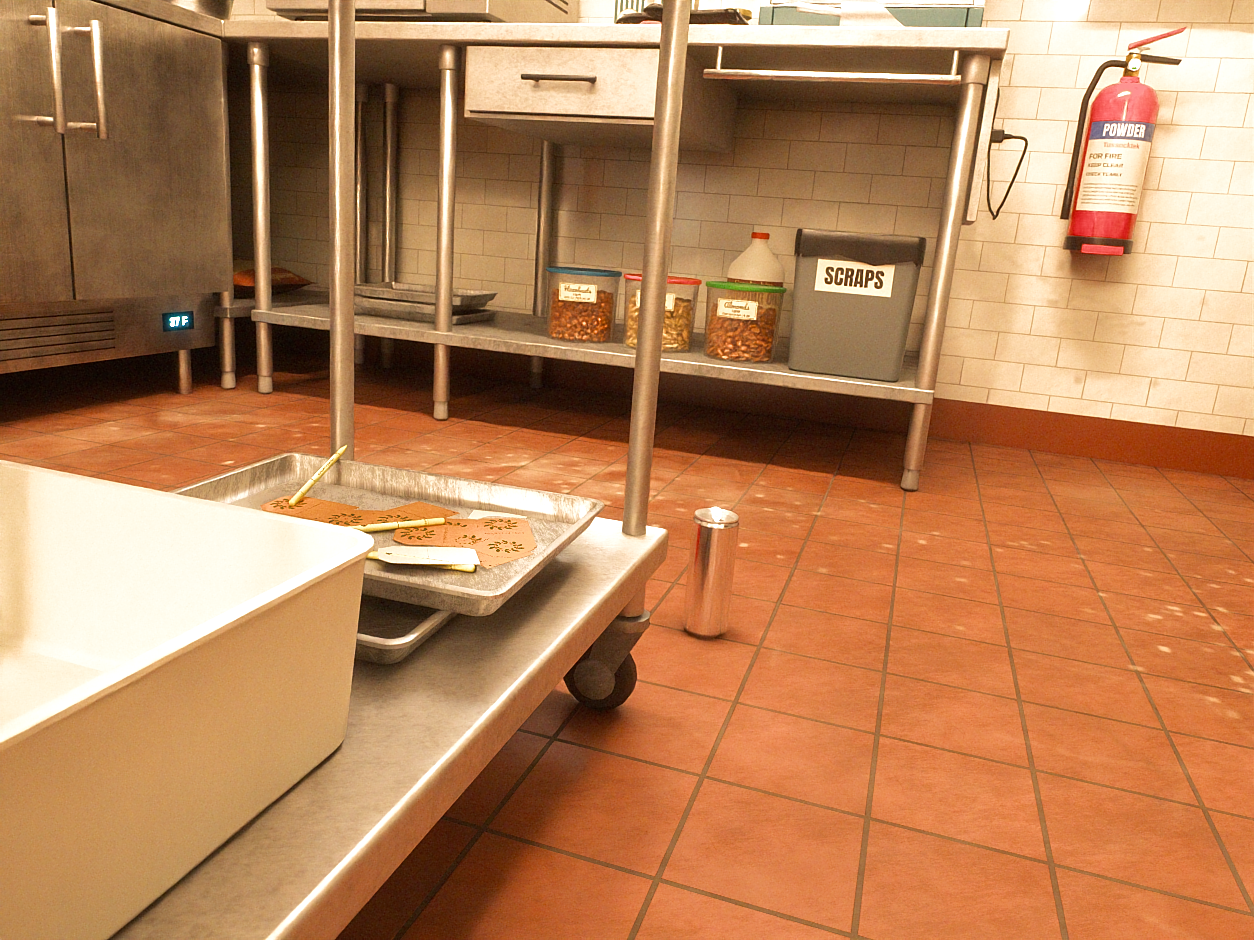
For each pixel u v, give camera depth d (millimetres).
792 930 672
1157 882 755
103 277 1942
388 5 2110
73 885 336
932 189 2385
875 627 1221
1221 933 702
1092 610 1341
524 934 648
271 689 428
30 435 1830
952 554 1543
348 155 914
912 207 2409
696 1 2191
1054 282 2342
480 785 815
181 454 1780
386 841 447
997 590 1392
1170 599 1411
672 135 806
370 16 2178
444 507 845
